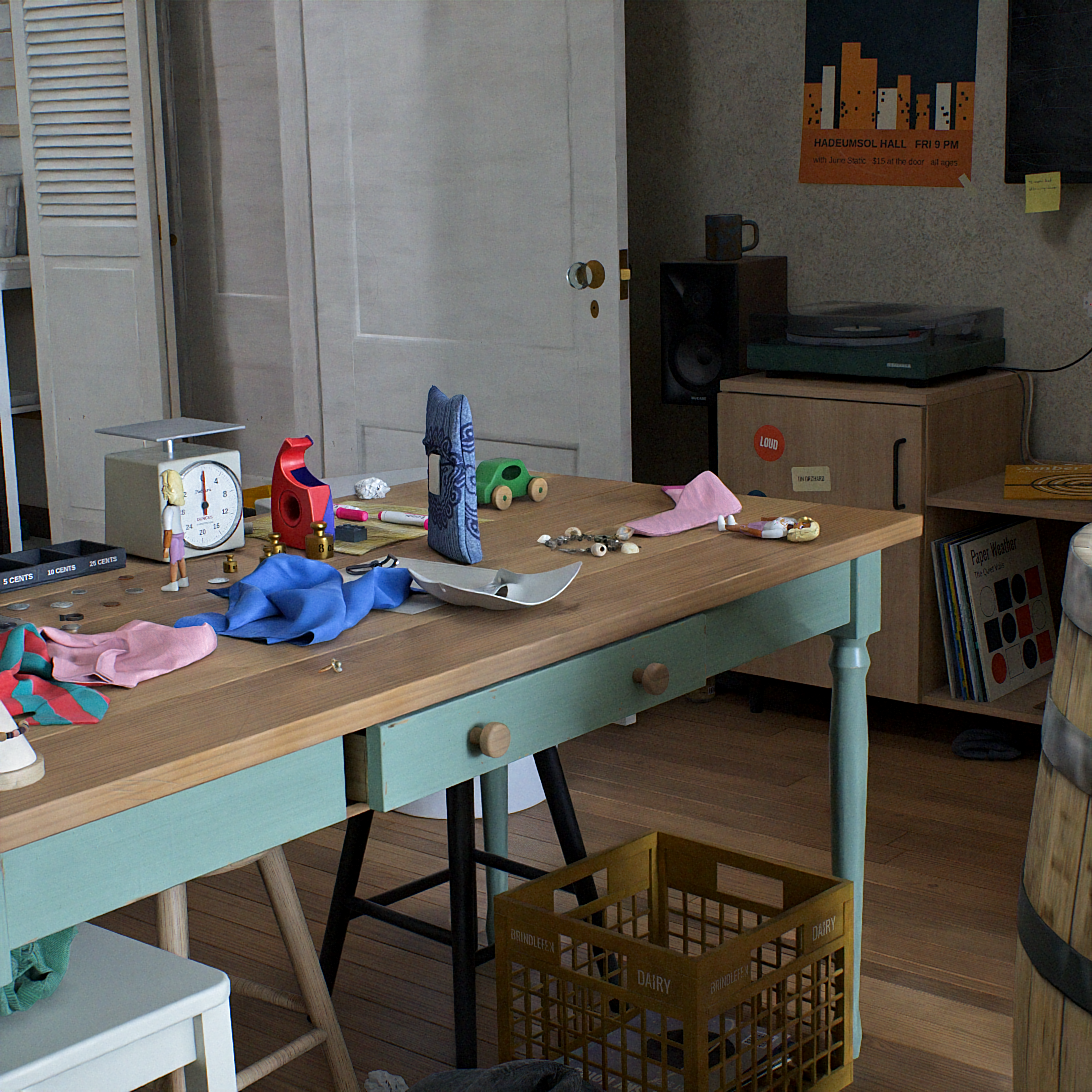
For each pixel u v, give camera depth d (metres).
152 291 5.562
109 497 2.432
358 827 2.779
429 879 2.937
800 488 4.045
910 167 4.319
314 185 4.521
